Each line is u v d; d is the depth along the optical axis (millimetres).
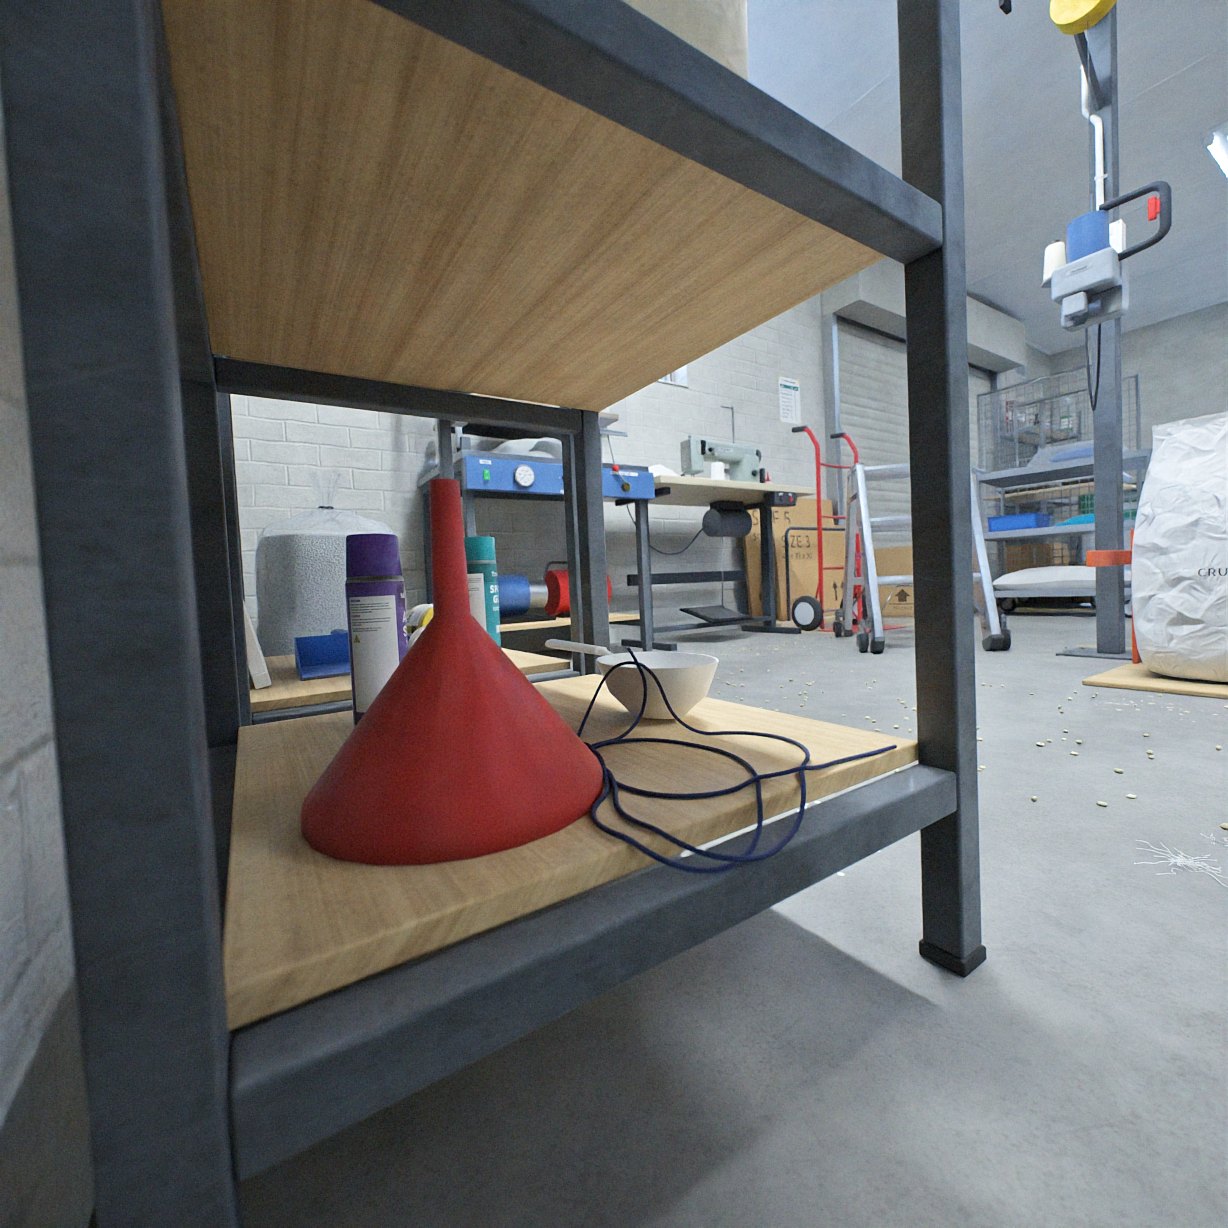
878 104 2768
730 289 518
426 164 349
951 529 418
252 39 267
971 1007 399
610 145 341
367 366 652
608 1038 387
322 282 474
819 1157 301
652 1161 303
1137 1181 282
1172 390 5341
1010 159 3186
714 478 2666
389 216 396
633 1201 284
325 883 269
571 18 240
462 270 467
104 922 158
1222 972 421
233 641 612
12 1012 220
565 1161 305
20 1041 225
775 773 373
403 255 442
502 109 312
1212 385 5121
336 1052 192
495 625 1030
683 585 3291
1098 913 498
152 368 163
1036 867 579
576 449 870
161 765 165
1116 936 467
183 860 168
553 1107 337
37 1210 229
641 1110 333
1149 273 4532
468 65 285
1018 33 2433
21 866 237
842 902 533
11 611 245
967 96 2746
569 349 632
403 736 316
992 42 2469
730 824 334
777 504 2785
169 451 166
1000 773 846
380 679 566
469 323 559
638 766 419
